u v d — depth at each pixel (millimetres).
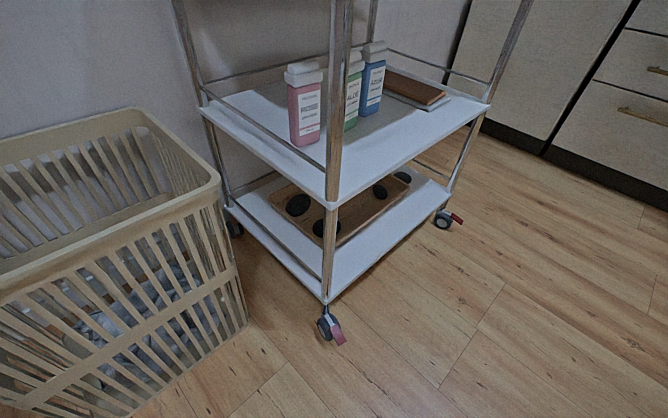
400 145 560
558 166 1320
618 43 981
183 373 634
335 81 316
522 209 1099
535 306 817
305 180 468
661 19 896
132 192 680
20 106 480
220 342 675
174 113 654
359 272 689
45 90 491
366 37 856
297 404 617
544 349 734
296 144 520
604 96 1066
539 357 720
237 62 695
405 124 619
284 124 585
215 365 659
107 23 501
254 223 774
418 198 888
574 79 1101
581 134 1164
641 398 670
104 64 527
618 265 941
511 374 688
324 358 684
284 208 815
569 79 1111
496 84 683
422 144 568
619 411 649
